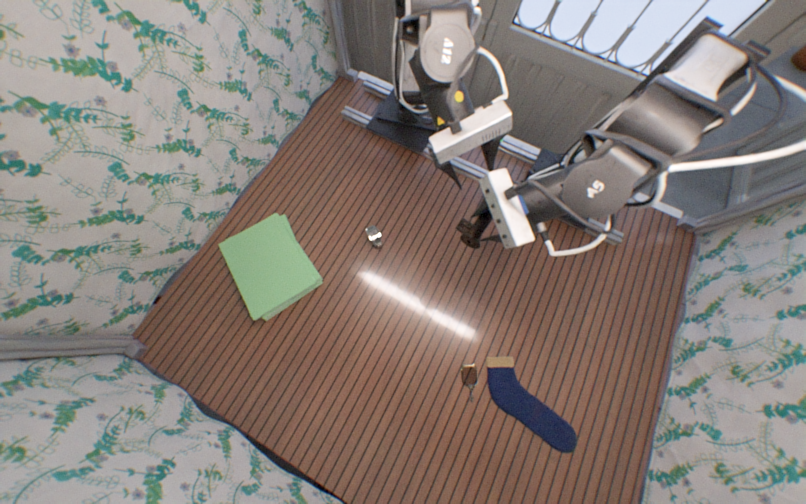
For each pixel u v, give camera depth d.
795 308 0.547
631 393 0.697
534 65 1.254
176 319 0.743
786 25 0.798
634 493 0.635
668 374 1.454
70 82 0.424
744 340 0.591
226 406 0.681
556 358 0.721
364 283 0.776
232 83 0.658
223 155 0.739
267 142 0.848
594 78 1.155
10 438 0.376
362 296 0.765
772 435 0.491
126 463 0.439
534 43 1.162
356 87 0.990
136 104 0.513
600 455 0.657
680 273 0.793
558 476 0.643
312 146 0.913
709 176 1.820
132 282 0.681
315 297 0.764
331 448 0.656
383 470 0.644
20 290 0.487
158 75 0.527
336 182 0.873
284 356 0.717
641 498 1.291
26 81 0.385
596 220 0.841
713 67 0.335
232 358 0.715
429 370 0.710
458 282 0.780
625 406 0.689
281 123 0.876
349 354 0.720
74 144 0.459
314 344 0.726
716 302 0.692
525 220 0.327
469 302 0.763
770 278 0.602
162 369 0.705
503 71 1.350
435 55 0.302
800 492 0.430
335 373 0.706
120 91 0.483
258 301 0.714
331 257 0.799
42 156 0.434
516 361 0.718
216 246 0.806
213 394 0.689
